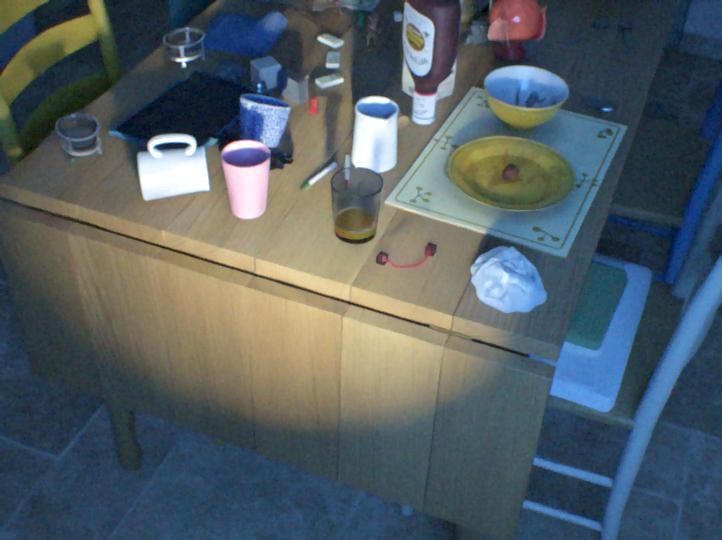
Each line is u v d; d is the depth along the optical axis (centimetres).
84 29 194.9
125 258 144.0
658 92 329.7
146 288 146.5
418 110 164.9
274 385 149.0
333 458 154.7
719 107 219.0
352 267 136.8
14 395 216.0
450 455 143.1
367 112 155.0
